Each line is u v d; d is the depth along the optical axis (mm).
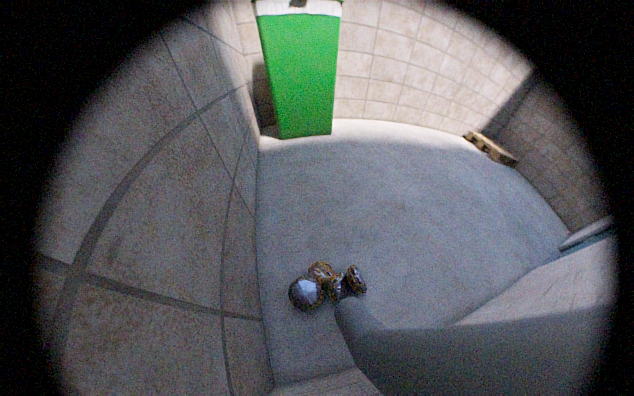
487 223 615
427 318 417
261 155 790
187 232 174
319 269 412
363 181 672
